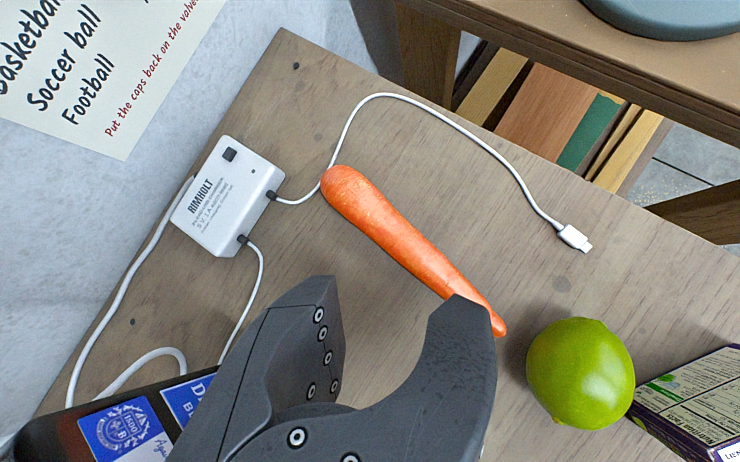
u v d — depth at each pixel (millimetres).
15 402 303
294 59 309
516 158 255
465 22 303
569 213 242
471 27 304
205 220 274
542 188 248
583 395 174
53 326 292
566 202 244
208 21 256
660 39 241
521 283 244
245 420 84
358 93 291
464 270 254
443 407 83
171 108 272
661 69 240
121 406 140
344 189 242
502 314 244
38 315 274
